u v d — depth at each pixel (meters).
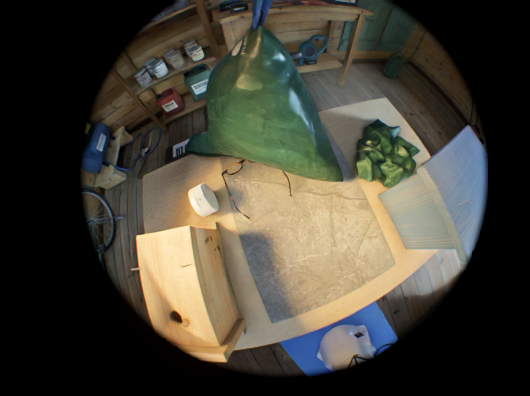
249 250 0.346
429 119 1.376
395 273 0.307
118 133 1.156
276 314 0.283
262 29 0.161
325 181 0.376
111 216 0.919
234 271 0.328
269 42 0.174
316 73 1.633
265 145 0.305
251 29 0.170
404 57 1.789
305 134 0.276
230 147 0.354
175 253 0.221
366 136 0.460
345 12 0.764
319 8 0.683
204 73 1.118
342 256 0.335
